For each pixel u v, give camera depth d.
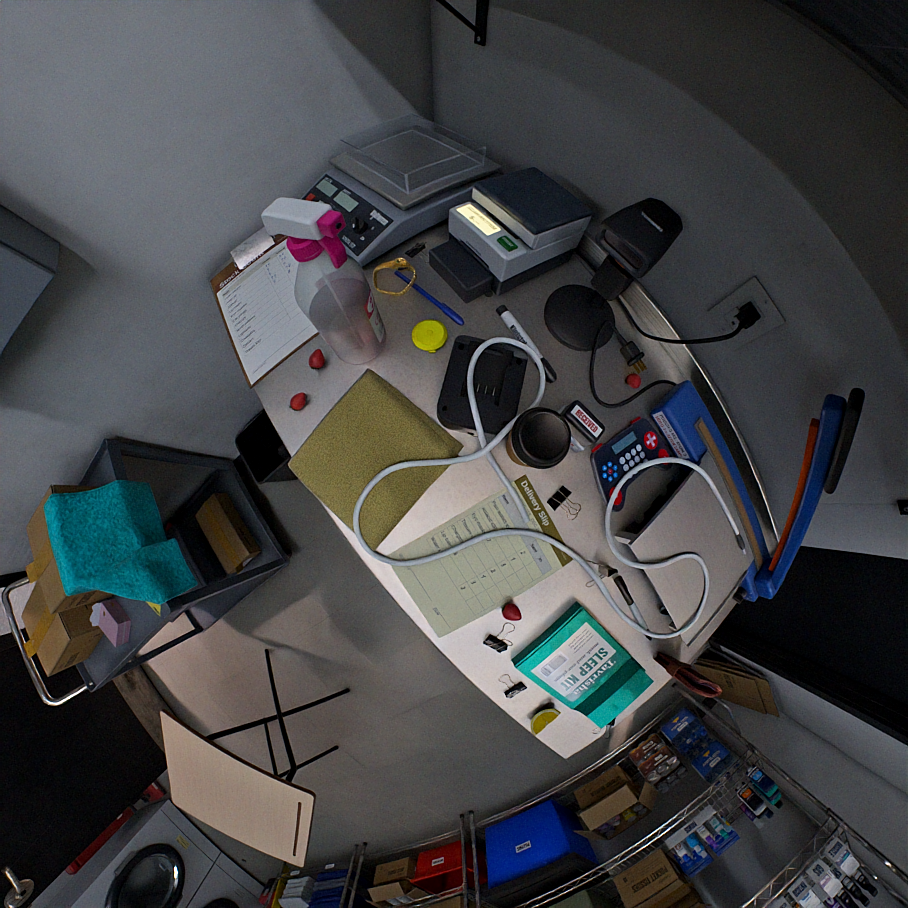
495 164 0.400
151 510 0.561
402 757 1.165
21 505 0.331
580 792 0.966
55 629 0.324
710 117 0.136
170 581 0.500
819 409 0.230
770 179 0.136
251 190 0.376
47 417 0.312
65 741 0.471
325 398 0.444
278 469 1.019
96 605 0.404
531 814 0.934
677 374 0.458
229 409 0.937
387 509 0.391
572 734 0.388
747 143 0.128
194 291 0.477
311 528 1.301
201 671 1.181
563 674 0.381
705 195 0.213
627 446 0.429
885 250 0.086
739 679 0.894
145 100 0.132
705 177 0.195
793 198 0.129
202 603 1.084
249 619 1.241
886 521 0.167
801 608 0.600
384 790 1.122
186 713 1.125
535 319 0.461
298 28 0.157
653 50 0.118
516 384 0.404
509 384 0.404
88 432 0.442
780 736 0.629
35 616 0.322
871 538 0.192
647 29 0.105
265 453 1.206
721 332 0.339
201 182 0.286
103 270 0.259
